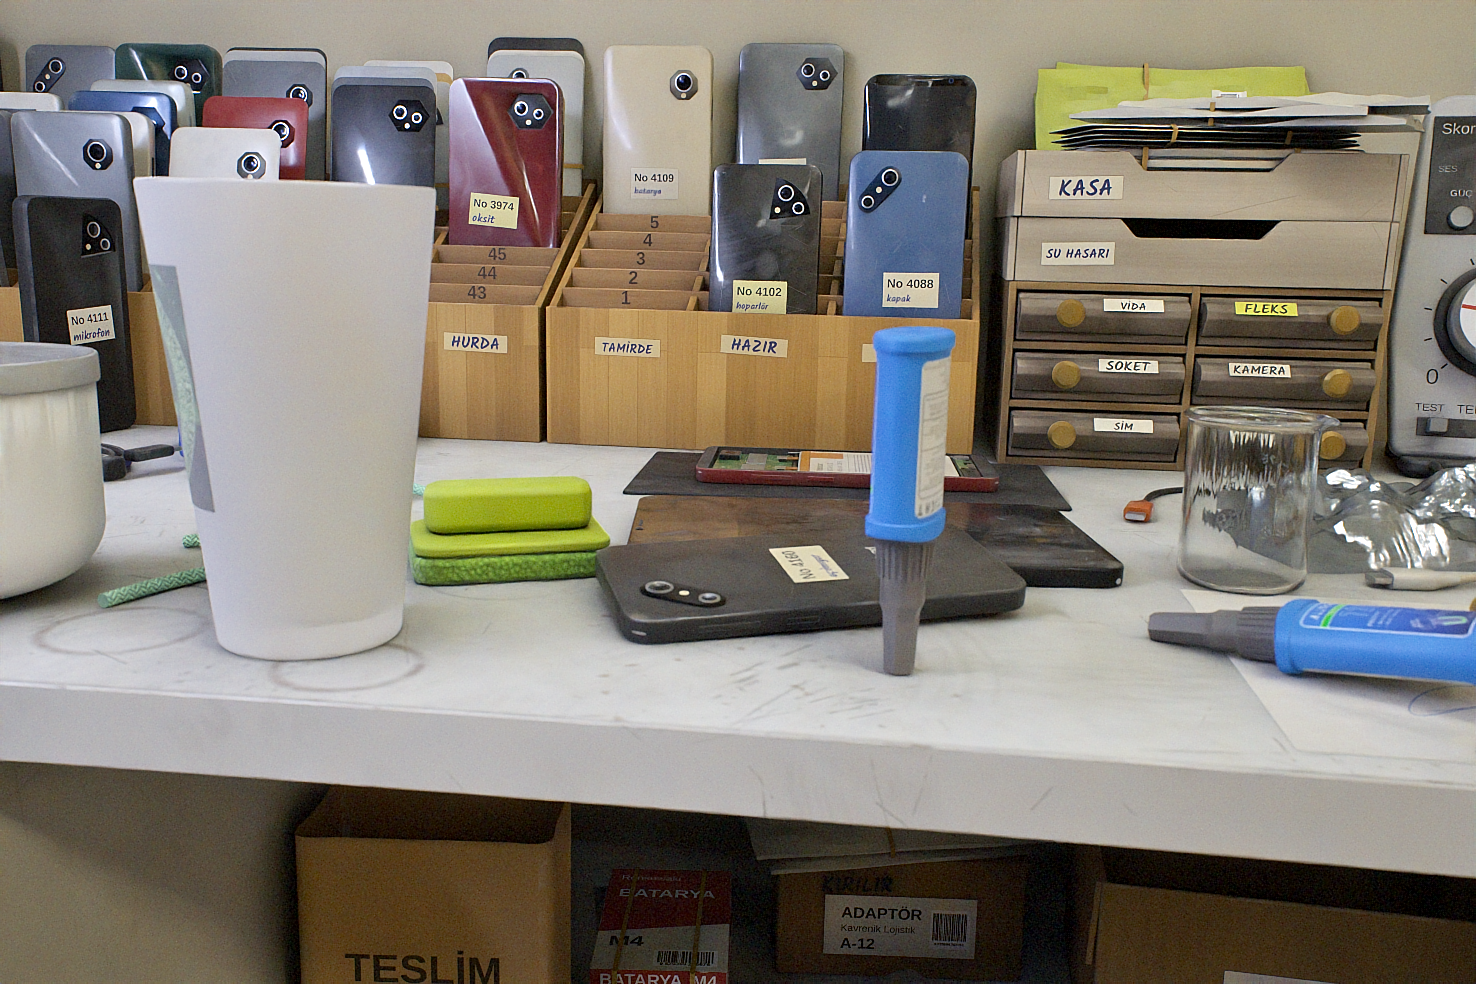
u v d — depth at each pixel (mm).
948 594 473
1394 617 409
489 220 901
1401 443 799
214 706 390
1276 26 896
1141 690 413
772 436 825
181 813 575
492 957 657
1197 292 776
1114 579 530
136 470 726
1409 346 801
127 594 480
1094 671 430
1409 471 793
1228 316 765
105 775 519
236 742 392
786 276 819
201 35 994
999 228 902
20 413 446
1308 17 893
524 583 518
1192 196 765
